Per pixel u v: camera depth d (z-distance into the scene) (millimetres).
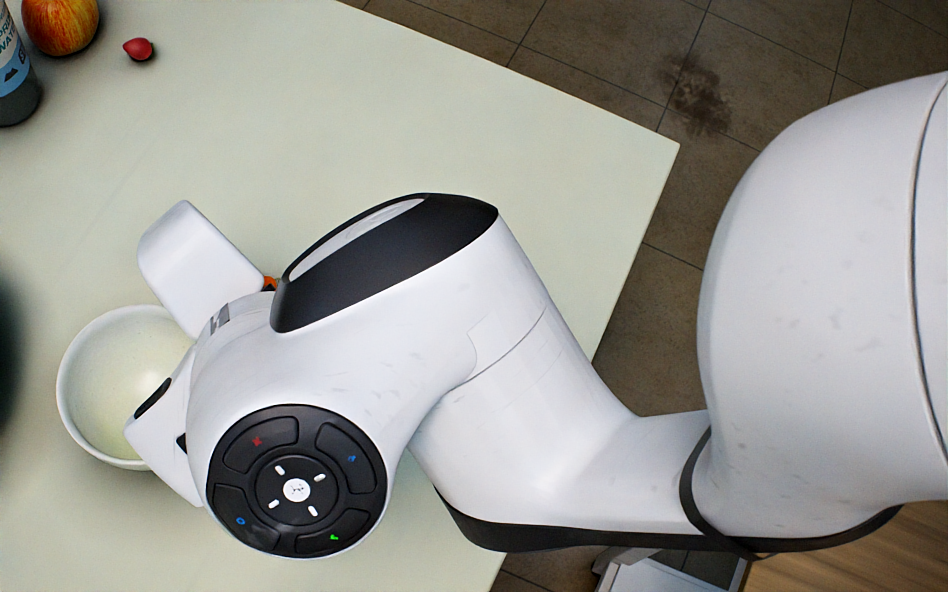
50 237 709
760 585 672
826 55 1922
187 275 499
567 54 1821
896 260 170
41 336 673
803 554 686
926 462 181
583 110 822
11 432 637
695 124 1782
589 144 806
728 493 273
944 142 168
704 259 1649
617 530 362
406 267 361
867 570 685
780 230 197
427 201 383
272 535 335
